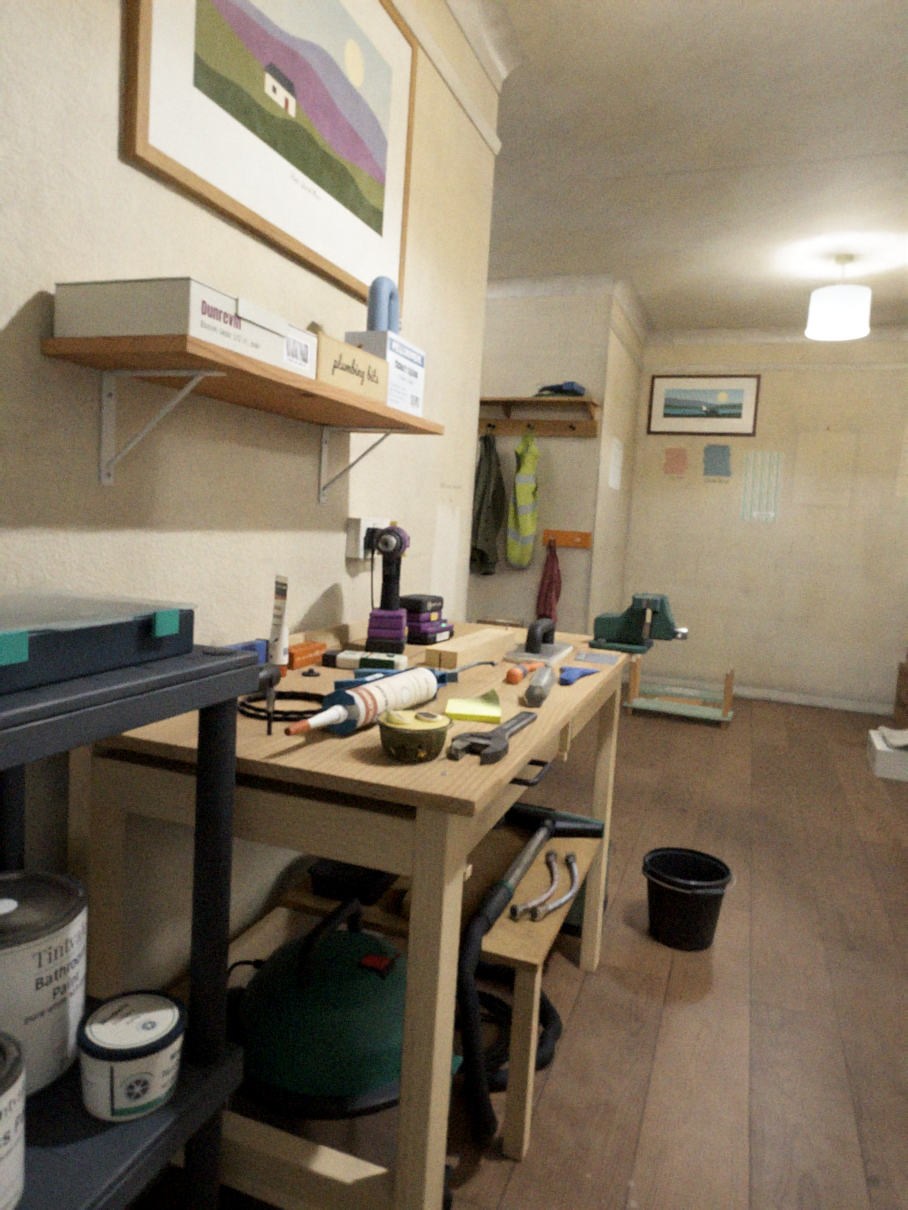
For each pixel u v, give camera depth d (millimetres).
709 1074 1644
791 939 2217
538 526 4578
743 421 5331
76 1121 734
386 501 1913
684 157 2903
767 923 2300
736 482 5385
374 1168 934
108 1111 734
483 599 4721
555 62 2354
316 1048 1046
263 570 1454
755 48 2228
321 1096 1036
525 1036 1373
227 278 1286
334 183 1535
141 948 1234
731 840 2907
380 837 868
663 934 2141
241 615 1403
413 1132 877
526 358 4541
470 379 2382
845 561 5185
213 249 1248
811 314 3850
